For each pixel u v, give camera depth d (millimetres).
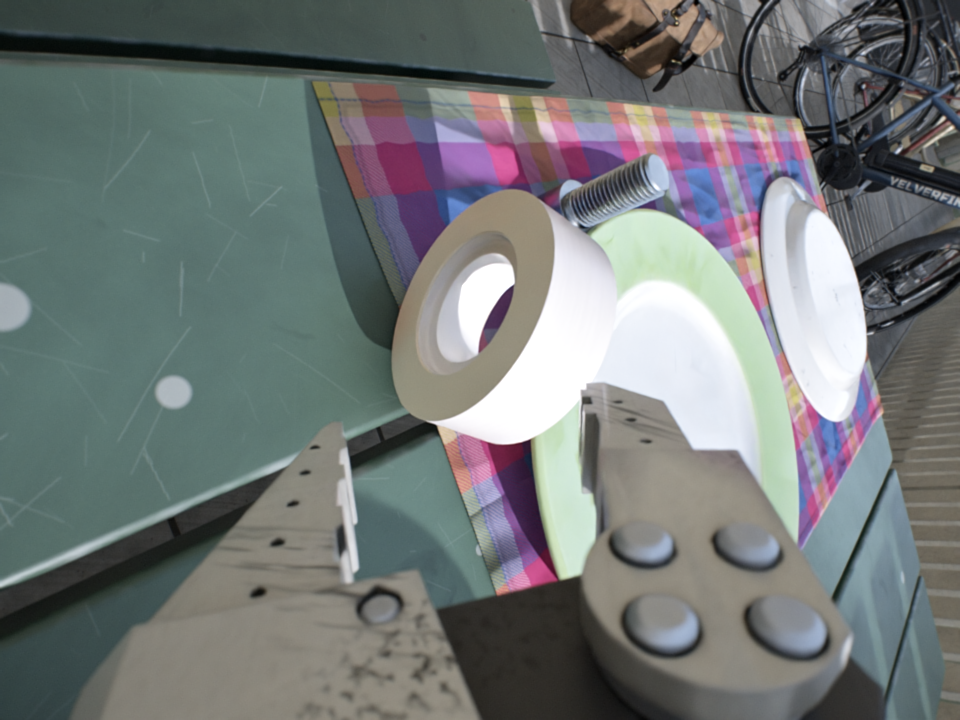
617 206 261
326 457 98
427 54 666
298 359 192
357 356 207
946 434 2273
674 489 64
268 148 197
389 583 56
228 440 172
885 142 2937
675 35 1720
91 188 158
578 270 167
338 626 51
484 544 231
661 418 106
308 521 79
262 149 196
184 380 167
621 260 298
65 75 158
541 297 159
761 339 399
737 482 64
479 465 236
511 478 247
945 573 1480
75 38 417
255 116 196
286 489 88
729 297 379
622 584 50
